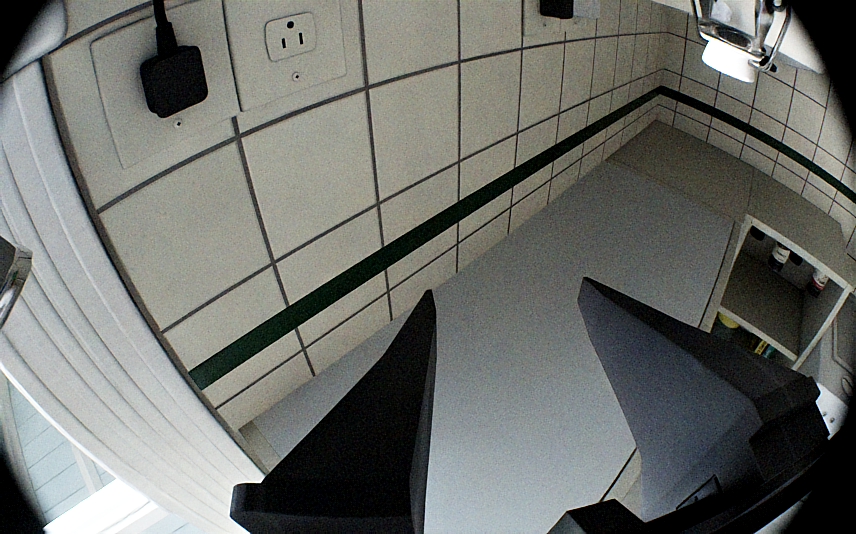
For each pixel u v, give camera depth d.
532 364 0.420
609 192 0.667
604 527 0.053
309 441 0.062
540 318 0.467
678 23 0.747
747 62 0.093
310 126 0.285
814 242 0.548
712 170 0.748
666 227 0.589
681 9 0.301
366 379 0.080
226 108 0.225
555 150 0.576
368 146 0.334
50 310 0.177
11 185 0.131
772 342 0.673
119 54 0.156
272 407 0.390
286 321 0.355
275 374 0.376
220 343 0.312
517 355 0.430
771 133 0.695
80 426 0.214
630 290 0.491
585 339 0.439
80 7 0.124
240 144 0.251
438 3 0.304
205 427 0.314
